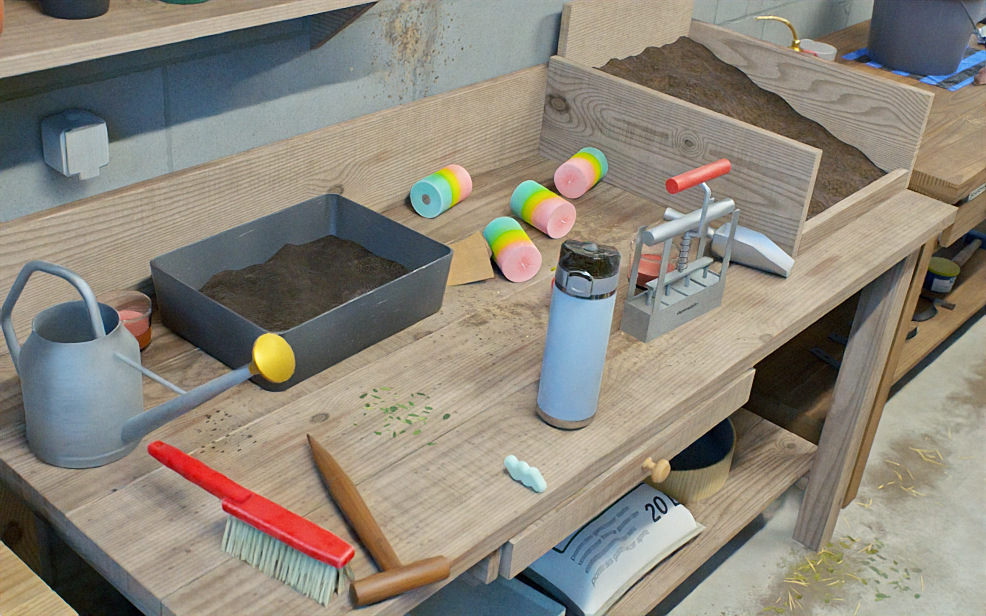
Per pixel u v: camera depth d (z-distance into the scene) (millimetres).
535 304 1826
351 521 1328
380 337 1679
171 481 1384
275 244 1810
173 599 1223
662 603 2512
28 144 1507
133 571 1252
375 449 1473
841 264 2046
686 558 2313
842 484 2623
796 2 3015
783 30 3022
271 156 1800
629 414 1591
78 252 1599
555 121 2287
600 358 1498
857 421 2515
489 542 1364
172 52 1620
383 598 1239
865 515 2836
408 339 1703
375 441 1487
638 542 2210
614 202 2181
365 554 1308
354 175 1960
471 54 2110
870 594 2597
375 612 1234
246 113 1764
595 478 1522
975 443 3145
